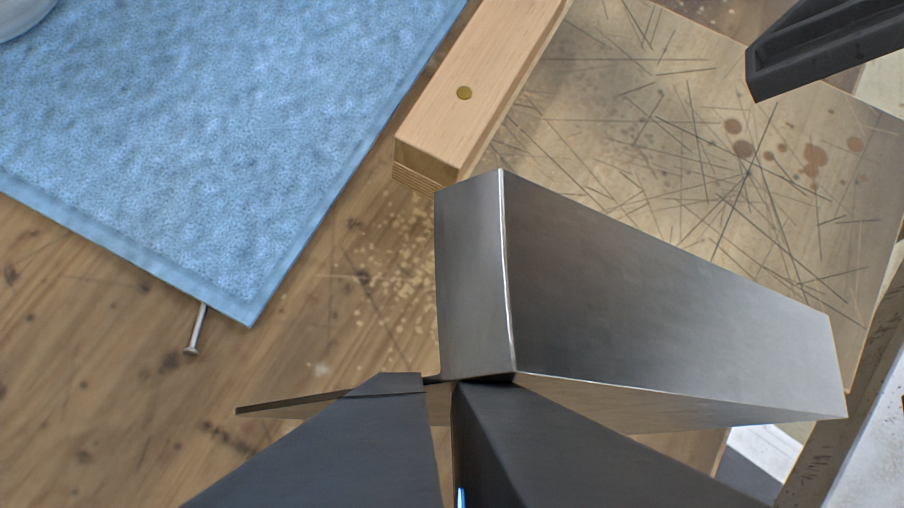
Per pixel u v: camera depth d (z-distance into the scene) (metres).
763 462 0.980
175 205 0.340
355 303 0.334
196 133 0.354
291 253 0.336
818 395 0.190
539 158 0.349
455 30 0.394
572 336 0.109
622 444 0.065
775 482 0.870
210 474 0.303
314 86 0.369
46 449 0.301
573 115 0.359
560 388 0.116
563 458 0.058
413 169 0.339
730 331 0.156
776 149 0.362
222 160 0.350
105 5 0.376
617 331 0.120
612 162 0.351
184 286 0.326
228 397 0.314
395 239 0.347
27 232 0.334
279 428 0.311
